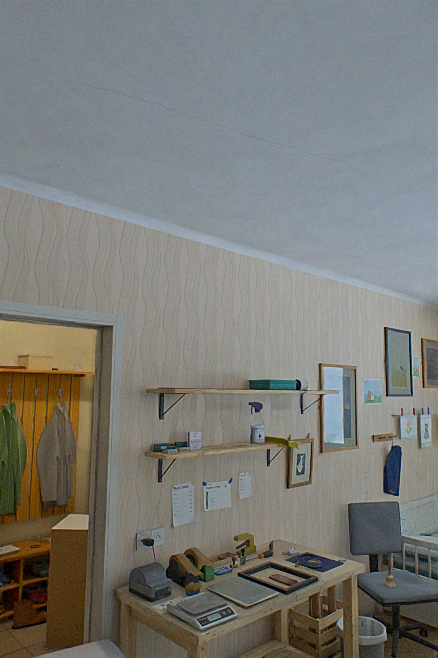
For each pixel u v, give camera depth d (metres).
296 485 3.284
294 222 2.666
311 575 2.478
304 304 3.536
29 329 4.198
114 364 2.420
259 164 1.987
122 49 1.323
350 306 3.952
